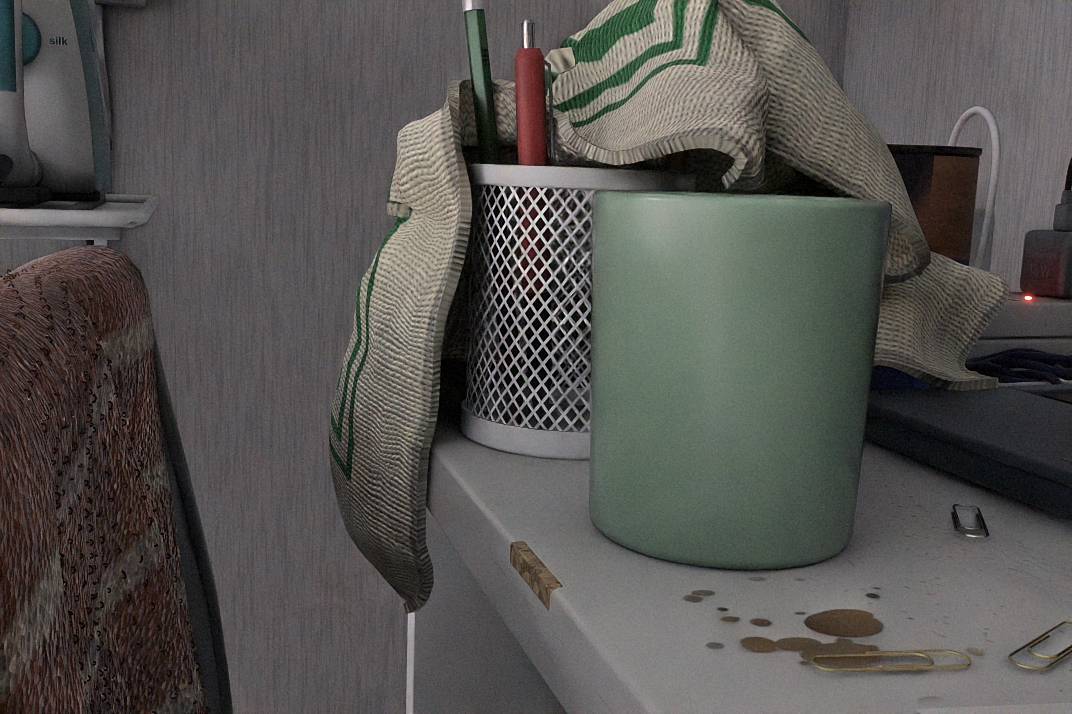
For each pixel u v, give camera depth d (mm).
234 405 1072
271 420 1085
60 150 761
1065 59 892
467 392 411
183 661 348
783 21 388
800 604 261
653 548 286
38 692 215
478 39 399
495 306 417
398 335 392
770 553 279
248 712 1126
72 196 782
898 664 230
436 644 599
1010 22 952
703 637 240
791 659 231
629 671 222
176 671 345
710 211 265
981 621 254
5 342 254
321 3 1034
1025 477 338
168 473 447
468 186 380
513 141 411
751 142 329
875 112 1142
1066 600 269
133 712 329
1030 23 929
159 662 339
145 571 332
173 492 452
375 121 1066
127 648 326
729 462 274
